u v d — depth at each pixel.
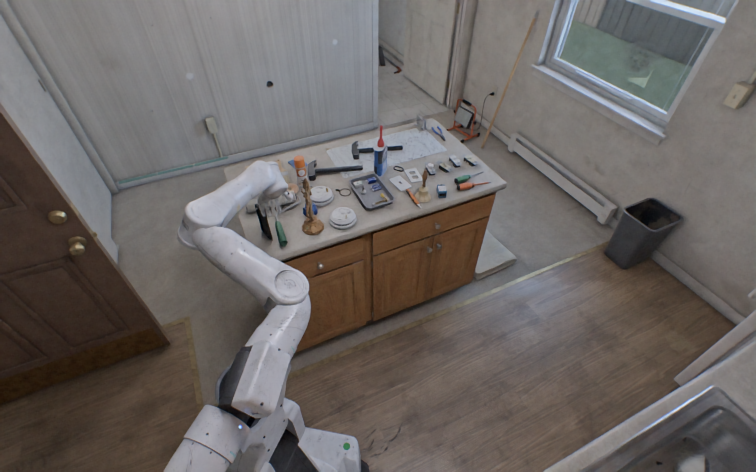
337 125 3.952
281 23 3.125
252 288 0.904
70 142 2.812
